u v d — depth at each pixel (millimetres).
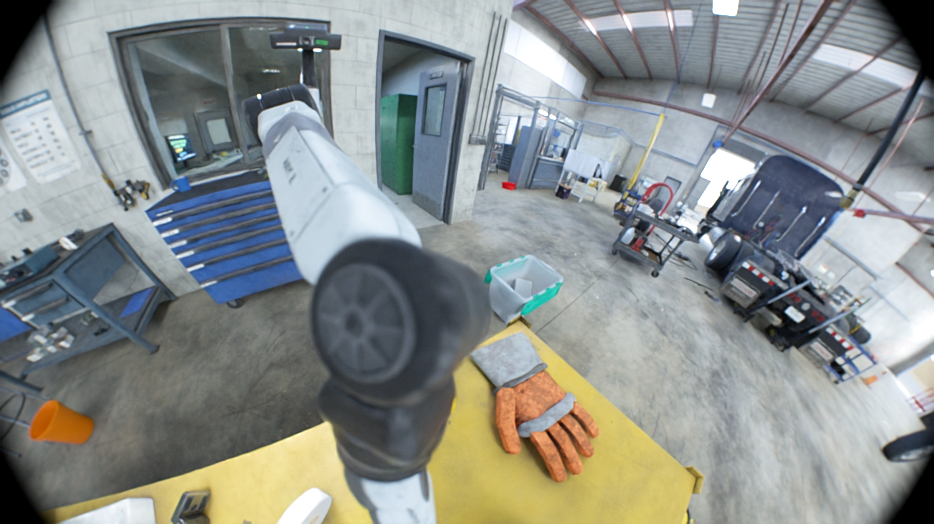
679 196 7916
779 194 2133
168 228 548
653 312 1821
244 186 762
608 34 4310
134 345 549
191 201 594
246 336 988
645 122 7719
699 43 2641
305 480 134
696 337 1554
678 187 7856
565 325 1555
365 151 1501
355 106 1202
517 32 4784
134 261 609
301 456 155
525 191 4982
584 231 3371
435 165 2364
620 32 3960
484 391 278
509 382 272
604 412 255
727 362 1269
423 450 66
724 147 5101
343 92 1078
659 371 1220
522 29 4748
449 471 181
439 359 55
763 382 1008
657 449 194
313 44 266
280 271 1175
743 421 746
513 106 7309
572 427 218
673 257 3352
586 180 9247
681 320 1761
